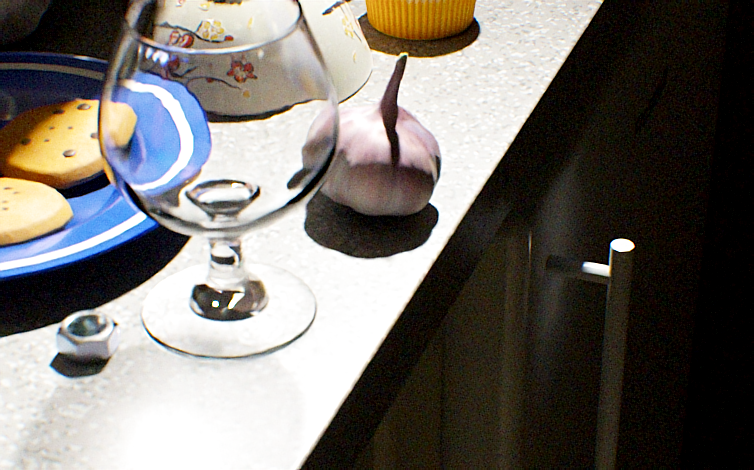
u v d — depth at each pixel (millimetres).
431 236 777
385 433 900
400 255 764
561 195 968
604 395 992
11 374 695
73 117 825
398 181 767
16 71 871
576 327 1074
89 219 763
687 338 1529
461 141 846
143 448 658
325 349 708
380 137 769
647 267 1271
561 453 1103
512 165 856
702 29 1300
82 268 757
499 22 952
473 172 822
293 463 650
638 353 1304
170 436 663
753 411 2035
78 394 685
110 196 796
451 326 955
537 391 1005
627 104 1092
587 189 1029
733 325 1997
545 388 1023
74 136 812
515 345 951
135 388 688
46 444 660
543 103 891
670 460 1572
